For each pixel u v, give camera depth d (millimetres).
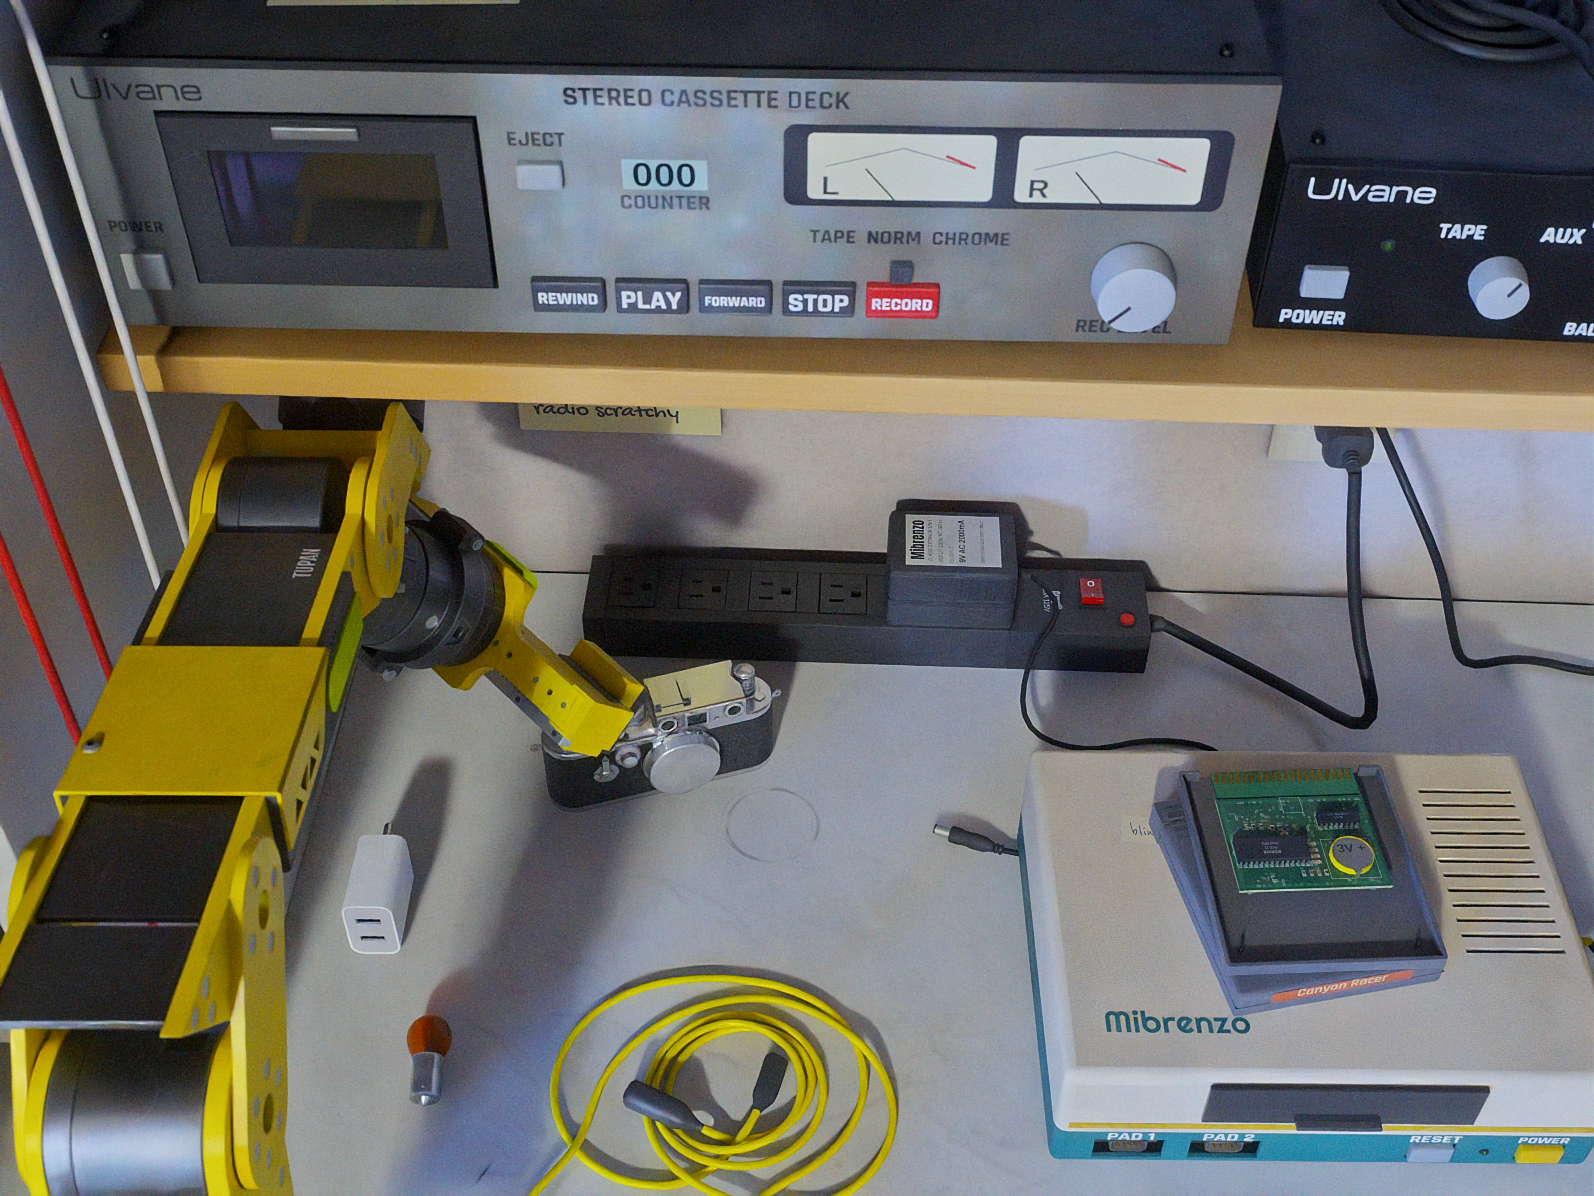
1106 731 1112
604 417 1111
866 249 681
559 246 684
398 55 648
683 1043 955
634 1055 956
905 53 650
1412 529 1154
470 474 1153
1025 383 705
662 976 989
